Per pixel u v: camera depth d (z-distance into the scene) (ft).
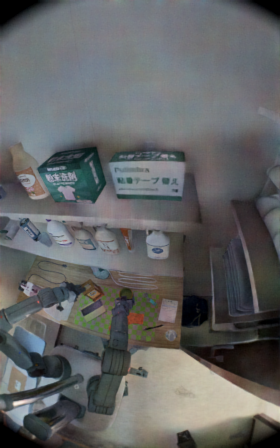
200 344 4.257
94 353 4.031
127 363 1.136
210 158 1.390
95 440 1.654
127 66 0.823
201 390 3.061
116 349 1.287
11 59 0.582
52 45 0.596
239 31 0.419
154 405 2.848
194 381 3.345
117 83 0.945
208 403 2.650
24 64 0.675
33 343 2.358
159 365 3.901
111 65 0.816
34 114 1.138
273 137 1.029
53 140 1.406
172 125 1.203
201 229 2.268
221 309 1.818
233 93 0.856
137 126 1.253
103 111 1.155
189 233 2.386
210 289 4.578
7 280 2.789
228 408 2.324
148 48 0.689
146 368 3.851
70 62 0.763
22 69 0.712
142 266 1.986
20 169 1.128
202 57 0.686
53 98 1.026
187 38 0.581
